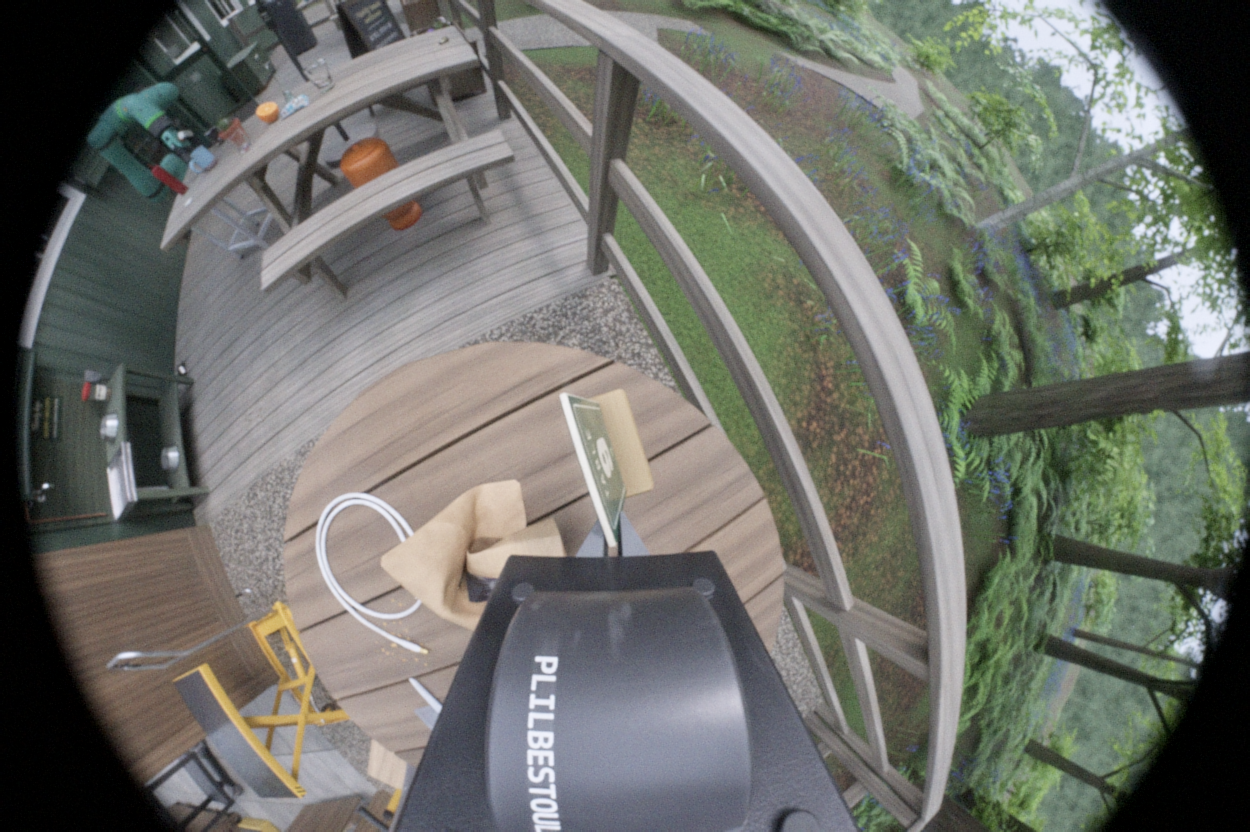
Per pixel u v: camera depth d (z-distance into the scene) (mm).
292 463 894
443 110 707
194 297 704
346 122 1086
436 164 778
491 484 297
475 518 276
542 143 1027
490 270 1217
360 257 1075
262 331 891
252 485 802
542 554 243
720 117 316
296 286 966
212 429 737
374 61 472
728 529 345
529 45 1533
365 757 674
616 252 1016
